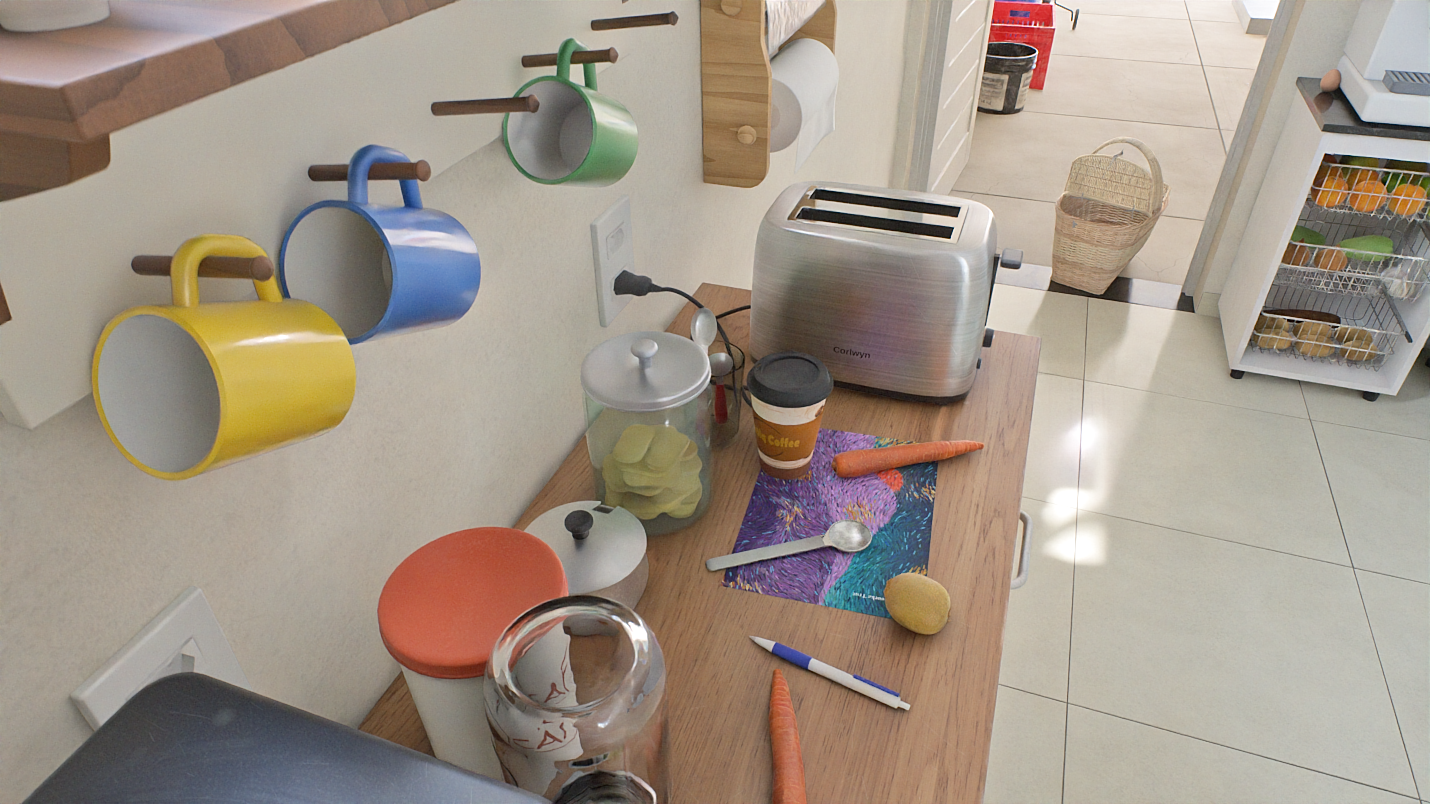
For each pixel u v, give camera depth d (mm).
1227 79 4806
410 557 610
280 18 325
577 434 996
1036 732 1629
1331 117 2103
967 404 1015
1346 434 2318
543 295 860
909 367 986
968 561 818
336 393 465
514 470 874
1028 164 3863
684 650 742
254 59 318
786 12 1163
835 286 963
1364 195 2181
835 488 902
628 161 752
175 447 441
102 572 469
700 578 807
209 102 454
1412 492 2135
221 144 465
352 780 316
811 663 718
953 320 944
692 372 790
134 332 423
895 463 910
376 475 671
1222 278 2741
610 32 846
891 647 741
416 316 524
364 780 316
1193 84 4744
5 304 378
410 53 589
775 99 1194
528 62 711
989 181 3717
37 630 441
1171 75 4881
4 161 301
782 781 622
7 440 410
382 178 507
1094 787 1541
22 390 394
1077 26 5774
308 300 528
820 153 1865
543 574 597
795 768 632
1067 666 1745
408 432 698
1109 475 2202
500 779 622
